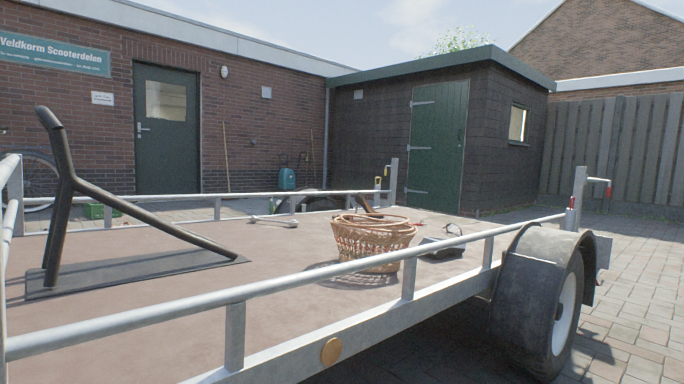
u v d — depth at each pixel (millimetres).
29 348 359
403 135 5686
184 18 4912
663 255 3213
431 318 1740
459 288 1033
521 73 5086
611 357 1456
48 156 3859
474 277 1098
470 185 4855
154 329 647
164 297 790
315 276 627
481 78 4668
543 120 6324
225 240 1344
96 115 4419
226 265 1038
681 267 2854
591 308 1943
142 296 788
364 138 6353
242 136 5843
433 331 1610
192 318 699
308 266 1084
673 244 3703
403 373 1284
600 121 5920
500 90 4901
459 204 4989
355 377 1250
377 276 1029
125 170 4711
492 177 5054
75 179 789
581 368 1365
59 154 765
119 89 4558
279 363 588
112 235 1313
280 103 6289
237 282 911
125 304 743
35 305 713
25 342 358
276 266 1064
